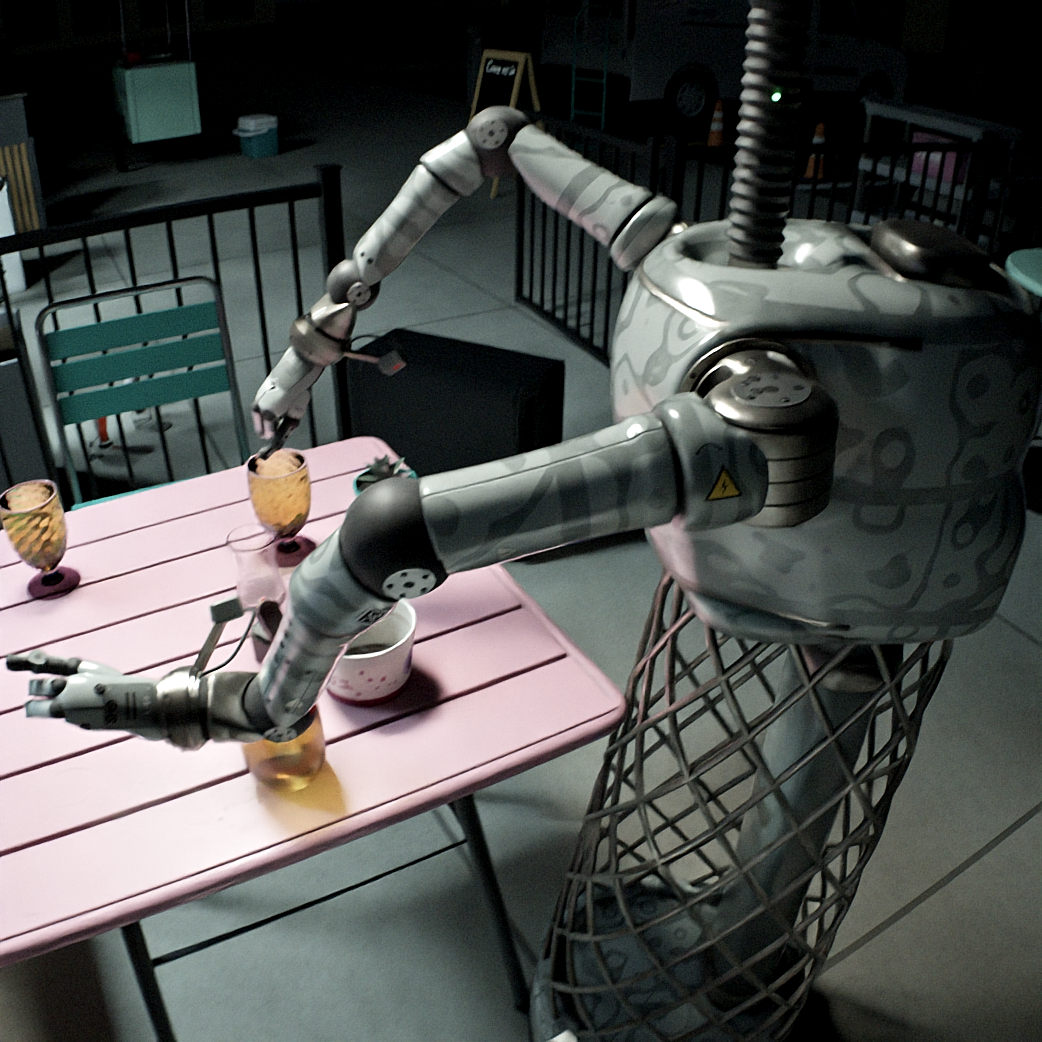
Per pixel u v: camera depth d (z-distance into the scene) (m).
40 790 0.805
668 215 0.826
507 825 1.674
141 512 1.231
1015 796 1.711
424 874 1.574
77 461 2.830
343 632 0.555
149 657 0.977
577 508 0.515
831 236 0.683
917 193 6.483
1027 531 2.565
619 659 2.078
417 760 0.865
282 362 0.950
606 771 1.021
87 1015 1.287
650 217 0.824
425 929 1.477
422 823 1.673
